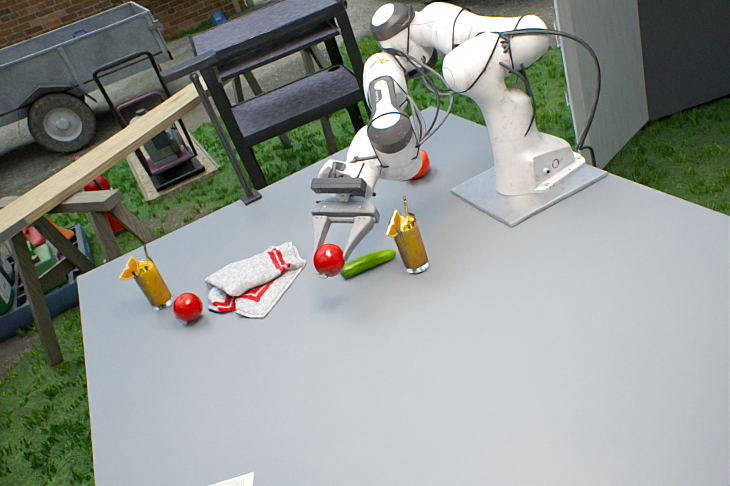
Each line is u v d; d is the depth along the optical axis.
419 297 1.457
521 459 1.036
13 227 2.594
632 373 1.108
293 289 1.650
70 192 2.791
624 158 3.159
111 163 2.956
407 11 1.710
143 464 1.300
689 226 1.376
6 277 3.819
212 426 1.324
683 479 0.937
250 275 1.664
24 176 6.160
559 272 1.379
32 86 6.168
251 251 1.890
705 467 0.943
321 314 1.522
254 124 3.153
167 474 1.256
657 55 3.152
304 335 1.475
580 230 1.478
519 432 1.078
